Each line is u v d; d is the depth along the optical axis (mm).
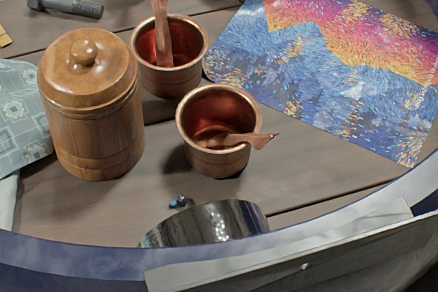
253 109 759
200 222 612
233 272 447
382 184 786
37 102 806
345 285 538
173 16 833
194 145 730
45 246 507
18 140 777
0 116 778
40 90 691
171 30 847
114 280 495
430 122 828
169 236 614
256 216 638
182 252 506
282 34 903
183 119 758
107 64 693
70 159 756
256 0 925
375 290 573
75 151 738
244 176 785
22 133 779
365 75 867
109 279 495
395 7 936
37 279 500
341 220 521
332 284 529
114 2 934
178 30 846
